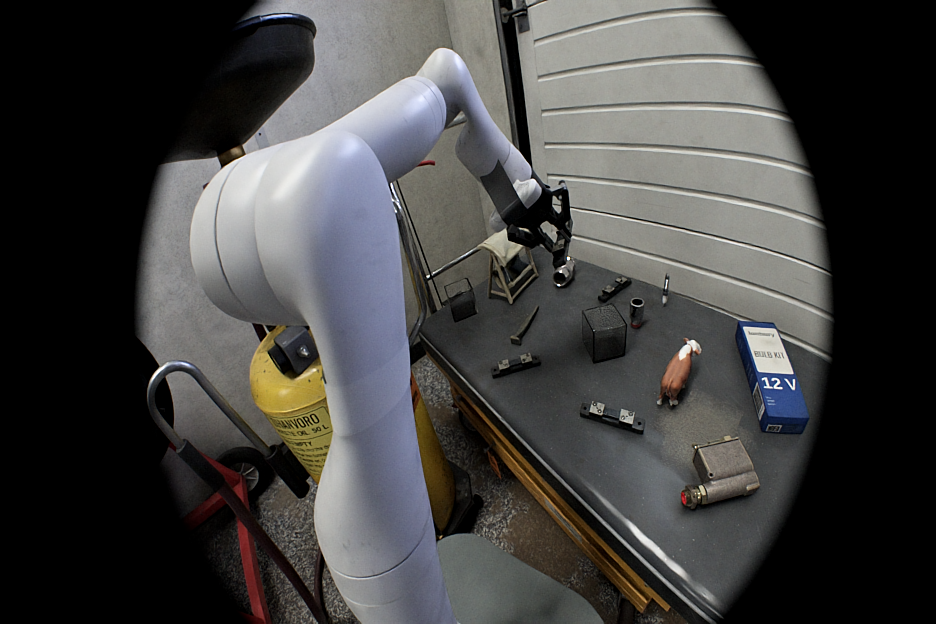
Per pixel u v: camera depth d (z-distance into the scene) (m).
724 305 0.871
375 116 0.256
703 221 0.824
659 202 0.905
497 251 0.892
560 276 0.987
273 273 0.135
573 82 0.945
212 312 1.041
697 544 0.400
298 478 0.655
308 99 1.057
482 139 0.420
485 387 0.730
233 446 1.204
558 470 0.554
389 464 0.191
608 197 1.037
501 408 0.678
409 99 0.279
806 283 0.658
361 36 1.099
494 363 0.780
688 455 0.502
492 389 0.719
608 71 0.845
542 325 0.849
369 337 0.165
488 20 1.134
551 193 0.514
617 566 0.672
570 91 0.968
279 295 0.143
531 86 1.072
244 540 0.937
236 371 1.147
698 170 0.777
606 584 0.802
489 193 0.461
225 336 1.091
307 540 1.071
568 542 0.911
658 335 0.724
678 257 0.931
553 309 0.891
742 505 0.416
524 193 0.440
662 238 0.947
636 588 0.628
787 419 0.454
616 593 0.779
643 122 0.837
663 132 0.806
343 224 0.142
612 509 0.474
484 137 0.420
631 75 0.801
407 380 0.207
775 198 0.652
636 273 1.079
